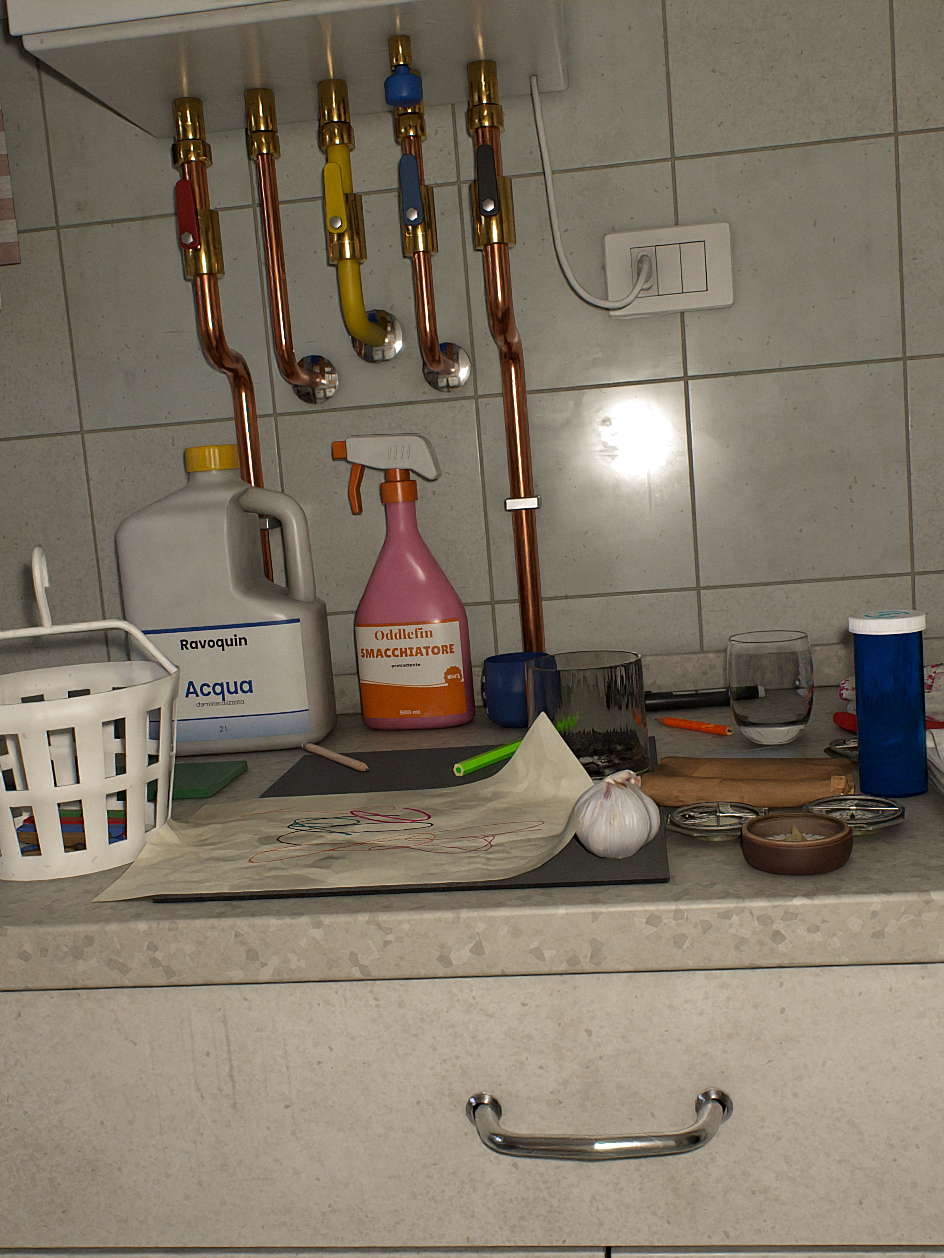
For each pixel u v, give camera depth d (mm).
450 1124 721
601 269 1195
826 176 1160
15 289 1264
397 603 1149
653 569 1227
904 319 1170
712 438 1204
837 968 683
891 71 1142
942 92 1139
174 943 699
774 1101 697
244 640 1105
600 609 1238
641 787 828
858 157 1155
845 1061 689
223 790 991
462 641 1153
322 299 1230
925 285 1163
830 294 1173
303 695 1115
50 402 1275
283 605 1109
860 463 1191
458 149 1196
